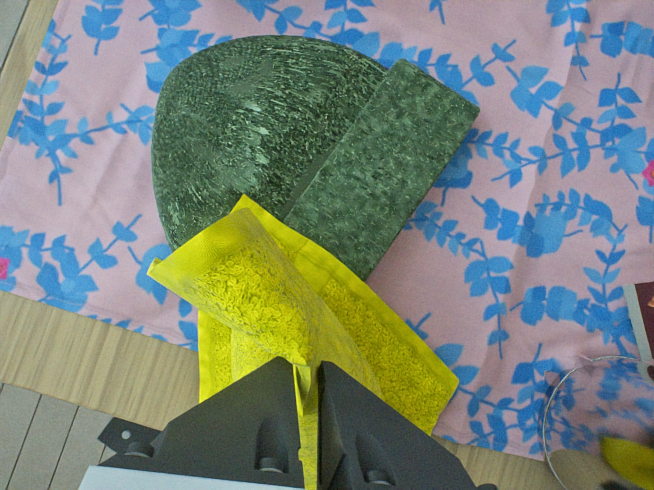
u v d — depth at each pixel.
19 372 0.304
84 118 0.316
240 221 0.149
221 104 0.297
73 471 1.016
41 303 0.308
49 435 1.018
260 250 0.150
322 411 0.140
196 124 0.297
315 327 0.165
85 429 1.023
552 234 0.334
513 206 0.330
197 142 0.298
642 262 0.338
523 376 0.326
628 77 0.346
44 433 1.017
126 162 0.317
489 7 0.342
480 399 0.317
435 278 0.326
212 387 0.298
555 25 0.345
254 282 0.139
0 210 0.309
